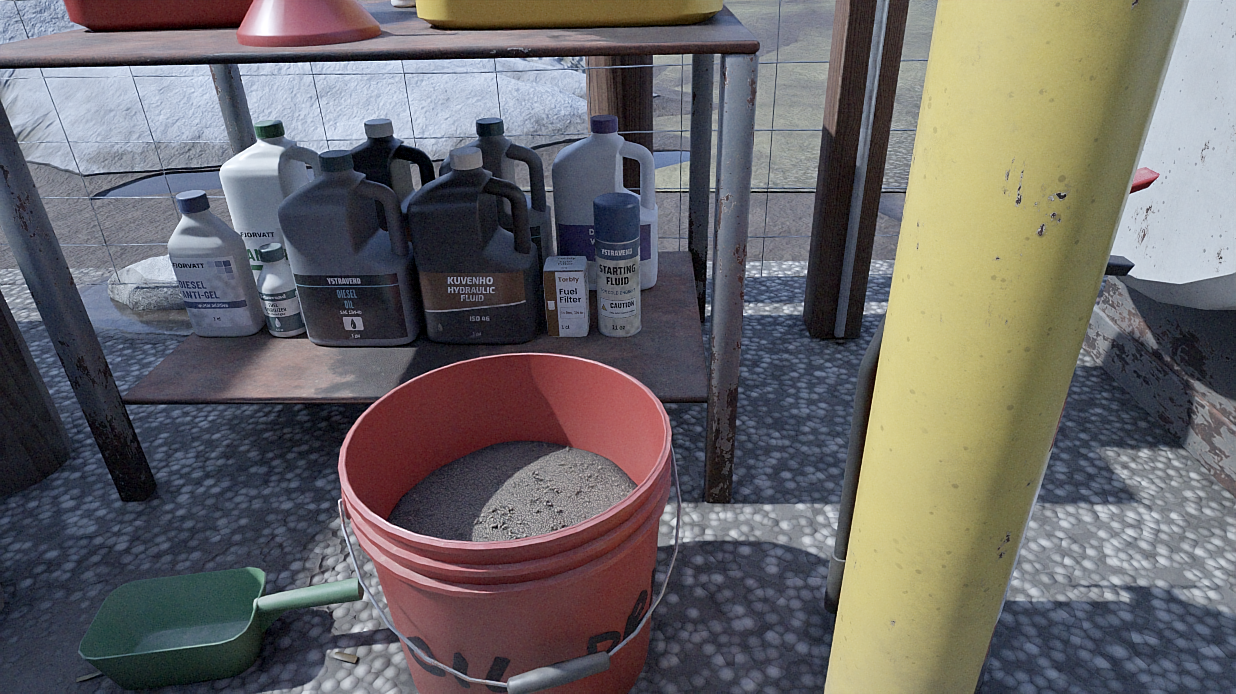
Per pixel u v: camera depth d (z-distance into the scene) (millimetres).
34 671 819
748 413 1212
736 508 1018
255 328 1160
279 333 1148
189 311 1141
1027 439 464
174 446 1173
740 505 1023
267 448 1162
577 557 607
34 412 1087
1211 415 1052
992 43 372
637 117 1396
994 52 373
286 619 873
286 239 1049
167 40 858
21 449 1075
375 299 1080
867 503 547
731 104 773
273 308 1127
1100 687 771
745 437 1156
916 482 496
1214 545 938
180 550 975
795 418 1196
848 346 1391
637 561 684
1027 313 420
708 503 1028
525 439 884
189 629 861
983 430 459
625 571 670
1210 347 1060
